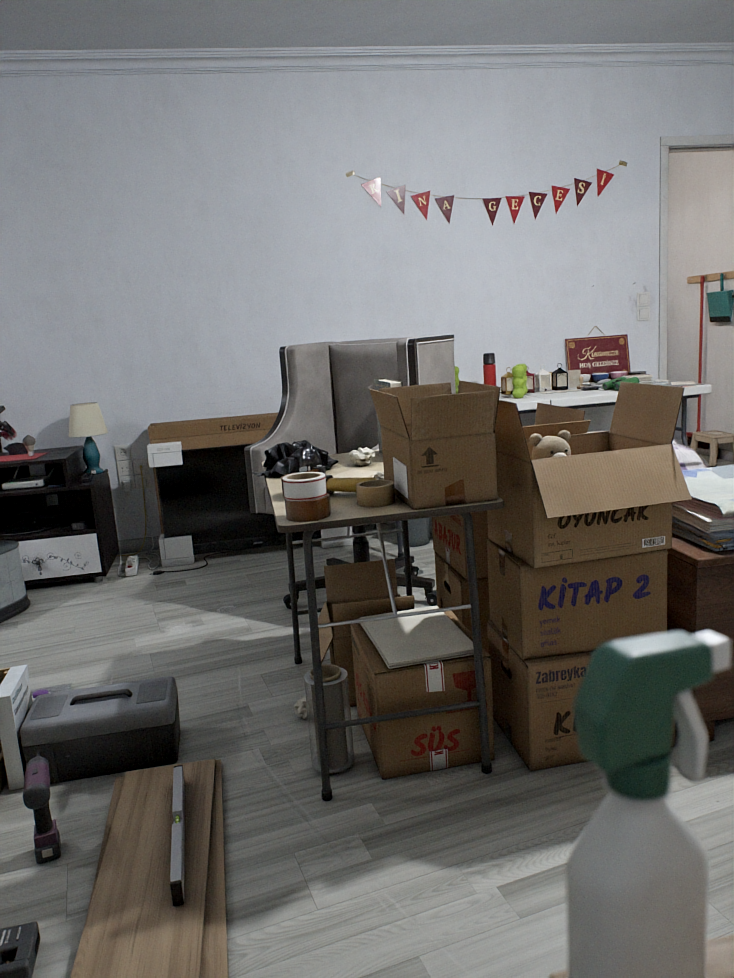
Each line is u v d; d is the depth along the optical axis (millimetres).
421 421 1741
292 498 1749
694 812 1779
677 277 6108
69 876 1712
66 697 2184
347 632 2335
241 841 1790
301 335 4293
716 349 5712
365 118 4140
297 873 1671
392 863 1681
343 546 4159
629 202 4484
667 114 4428
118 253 4047
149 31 3588
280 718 2349
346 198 4199
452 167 4269
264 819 1865
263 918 1549
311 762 2097
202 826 1804
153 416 4232
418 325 4399
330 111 4102
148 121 3956
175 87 3949
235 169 4072
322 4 3425
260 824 1847
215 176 4061
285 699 2468
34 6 3243
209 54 3870
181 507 3998
